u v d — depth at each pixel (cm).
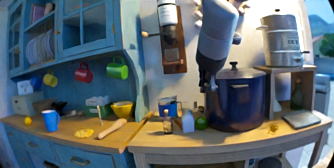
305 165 102.4
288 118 55.7
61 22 76.2
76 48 75.8
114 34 70.5
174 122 77.5
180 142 56.4
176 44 91.1
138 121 81.7
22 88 104.2
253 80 52.7
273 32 58.9
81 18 73.0
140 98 86.5
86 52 74.8
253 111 54.1
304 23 71.4
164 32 78.9
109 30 70.3
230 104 55.9
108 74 80.2
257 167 81.6
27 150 80.5
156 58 96.7
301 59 47.9
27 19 90.1
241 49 85.4
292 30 52.5
